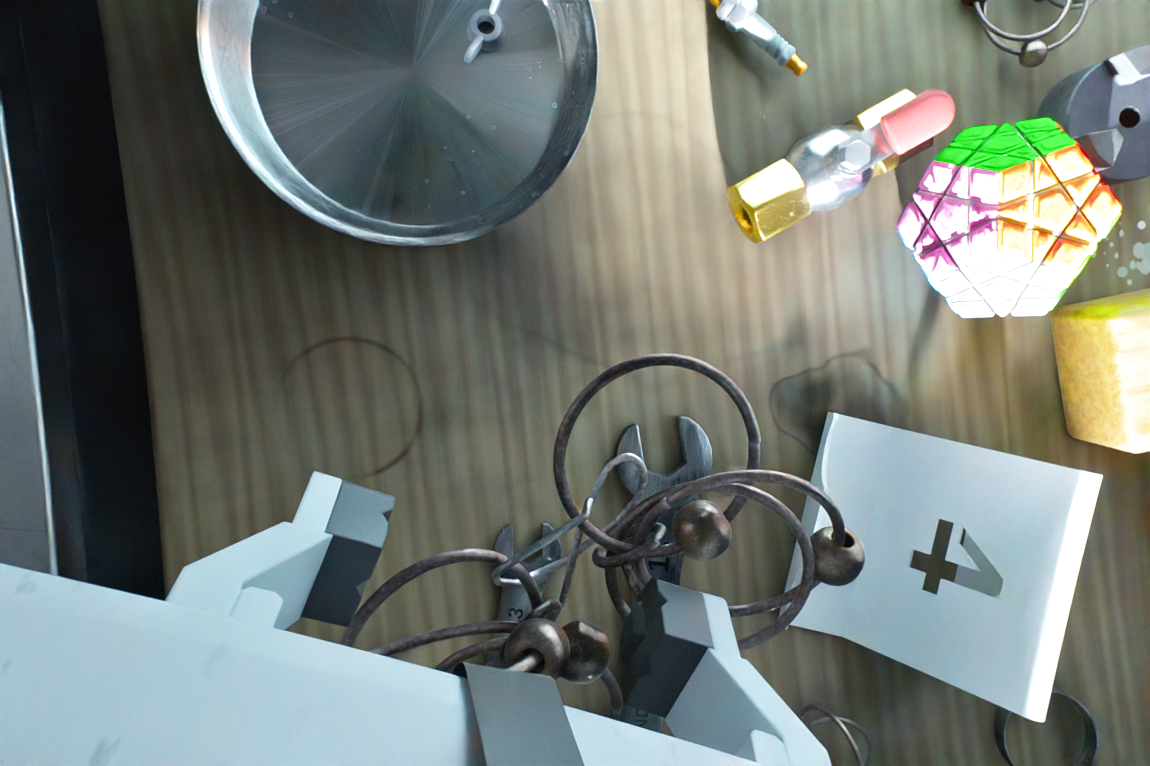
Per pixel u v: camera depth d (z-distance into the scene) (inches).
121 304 20.32
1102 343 16.83
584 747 5.03
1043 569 15.96
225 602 5.32
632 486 17.30
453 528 17.28
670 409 17.64
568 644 6.83
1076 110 17.22
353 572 6.33
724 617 7.09
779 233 17.73
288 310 16.82
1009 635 16.16
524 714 4.96
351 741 4.53
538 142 16.71
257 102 16.18
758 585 17.95
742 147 17.59
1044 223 15.38
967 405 18.25
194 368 16.69
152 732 4.21
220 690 4.49
